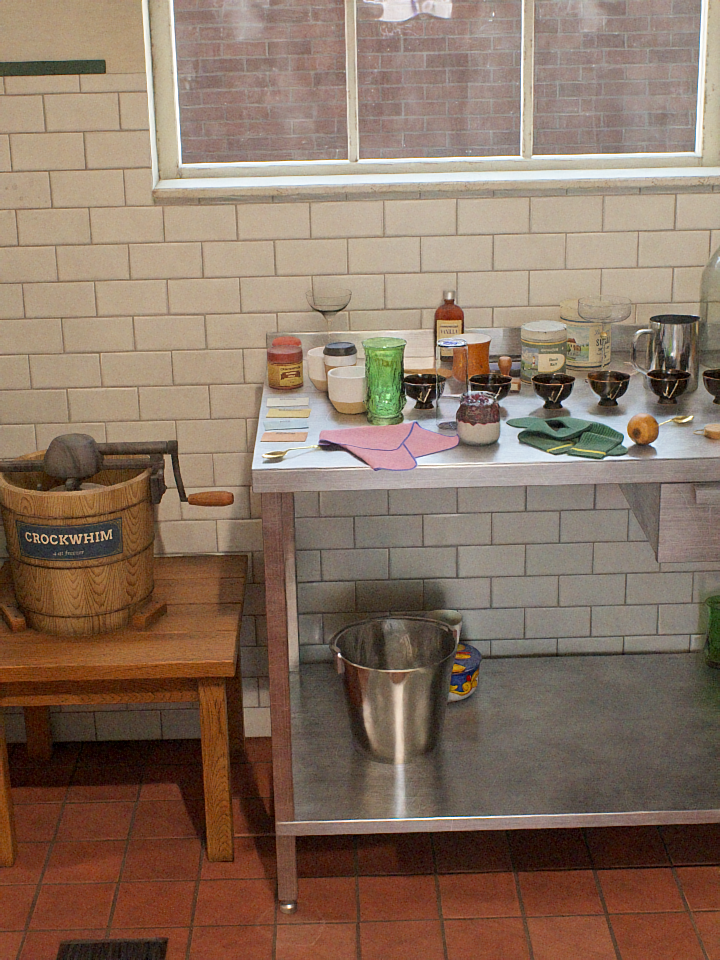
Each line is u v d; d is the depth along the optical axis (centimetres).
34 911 299.8
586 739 318.3
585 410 293.7
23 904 301.8
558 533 349.4
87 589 304.3
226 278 329.5
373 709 305.5
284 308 331.7
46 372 335.1
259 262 328.5
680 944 285.5
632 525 349.0
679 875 306.6
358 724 310.1
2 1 310.8
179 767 351.7
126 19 312.4
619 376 298.4
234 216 325.3
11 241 326.0
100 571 304.0
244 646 356.9
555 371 308.7
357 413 294.9
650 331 301.7
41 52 314.1
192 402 337.9
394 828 291.4
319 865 313.1
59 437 309.1
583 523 348.6
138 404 338.0
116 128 319.0
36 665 296.4
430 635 320.6
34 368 334.8
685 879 305.3
